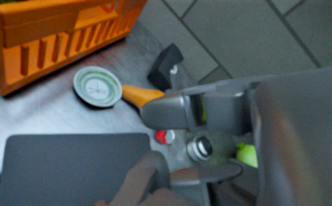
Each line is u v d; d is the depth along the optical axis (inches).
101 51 16.73
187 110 3.93
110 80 15.12
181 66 24.46
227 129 3.22
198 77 25.12
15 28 7.32
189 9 20.52
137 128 15.17
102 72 14.79
